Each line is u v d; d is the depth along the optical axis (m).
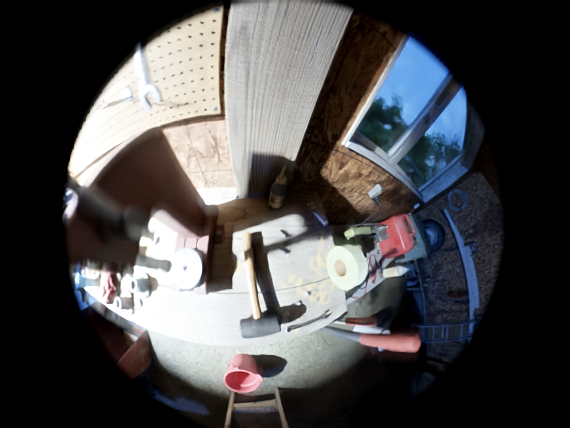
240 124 0.180
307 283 0.321
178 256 0.208
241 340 0.186
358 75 0.088
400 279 1.296
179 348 0.314
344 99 0.160
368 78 0.086
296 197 0.490
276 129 0.208
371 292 1.078
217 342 0.161
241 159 0.271
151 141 0.063
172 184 0.138
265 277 0.303
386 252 0.672
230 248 0.318
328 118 0.220
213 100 0.125
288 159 0.298
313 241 0.402
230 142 0.215
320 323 0.256
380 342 0.075
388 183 0.509
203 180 0.362
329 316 0.272
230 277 0.276
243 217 0.381
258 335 0.172
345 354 0.596
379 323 0.831
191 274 0.200
